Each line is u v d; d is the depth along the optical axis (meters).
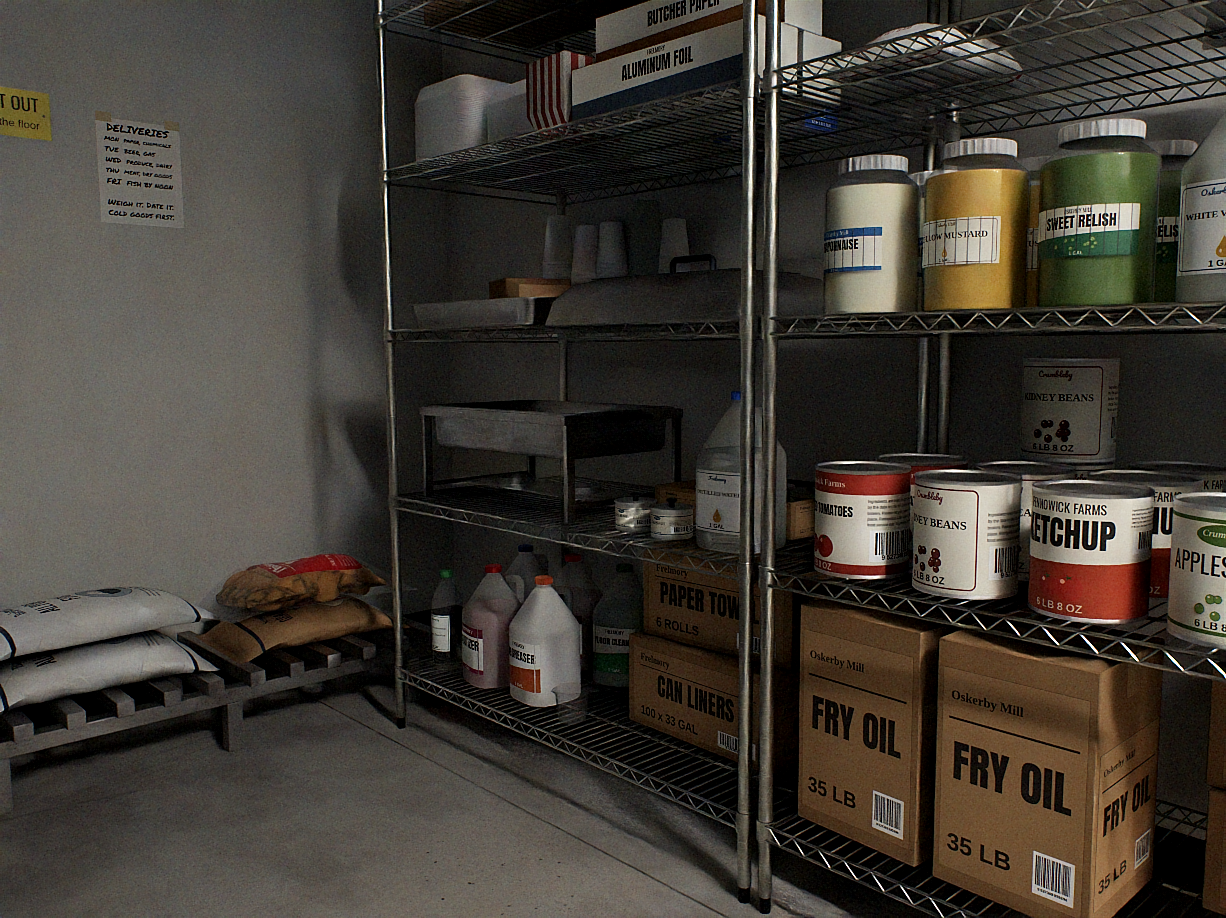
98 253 2.750
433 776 2.405
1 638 2.273
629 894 1.879
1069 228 1.397
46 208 2.657
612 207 2.884
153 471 2.891
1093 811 1.412
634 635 2.267
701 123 2.044
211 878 1.945
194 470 2.970
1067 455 1.749
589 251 2.738
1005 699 1.493
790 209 2.434
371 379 3.343
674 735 2.189
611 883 1.918
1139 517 1.371
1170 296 1.523
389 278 2.583
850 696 1.707
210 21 2.907
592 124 2.047
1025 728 1.474
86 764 2.488
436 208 3.464
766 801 1.786
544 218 3.107
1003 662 1.491
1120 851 1.489
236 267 3.010
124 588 2.614
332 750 2.565
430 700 2.927
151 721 2.421
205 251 2.945
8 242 2.603
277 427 3.134
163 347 2.884
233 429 3.040
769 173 1.671
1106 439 1.749
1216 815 1.489
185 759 2.514
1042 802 1.464
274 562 3.160
